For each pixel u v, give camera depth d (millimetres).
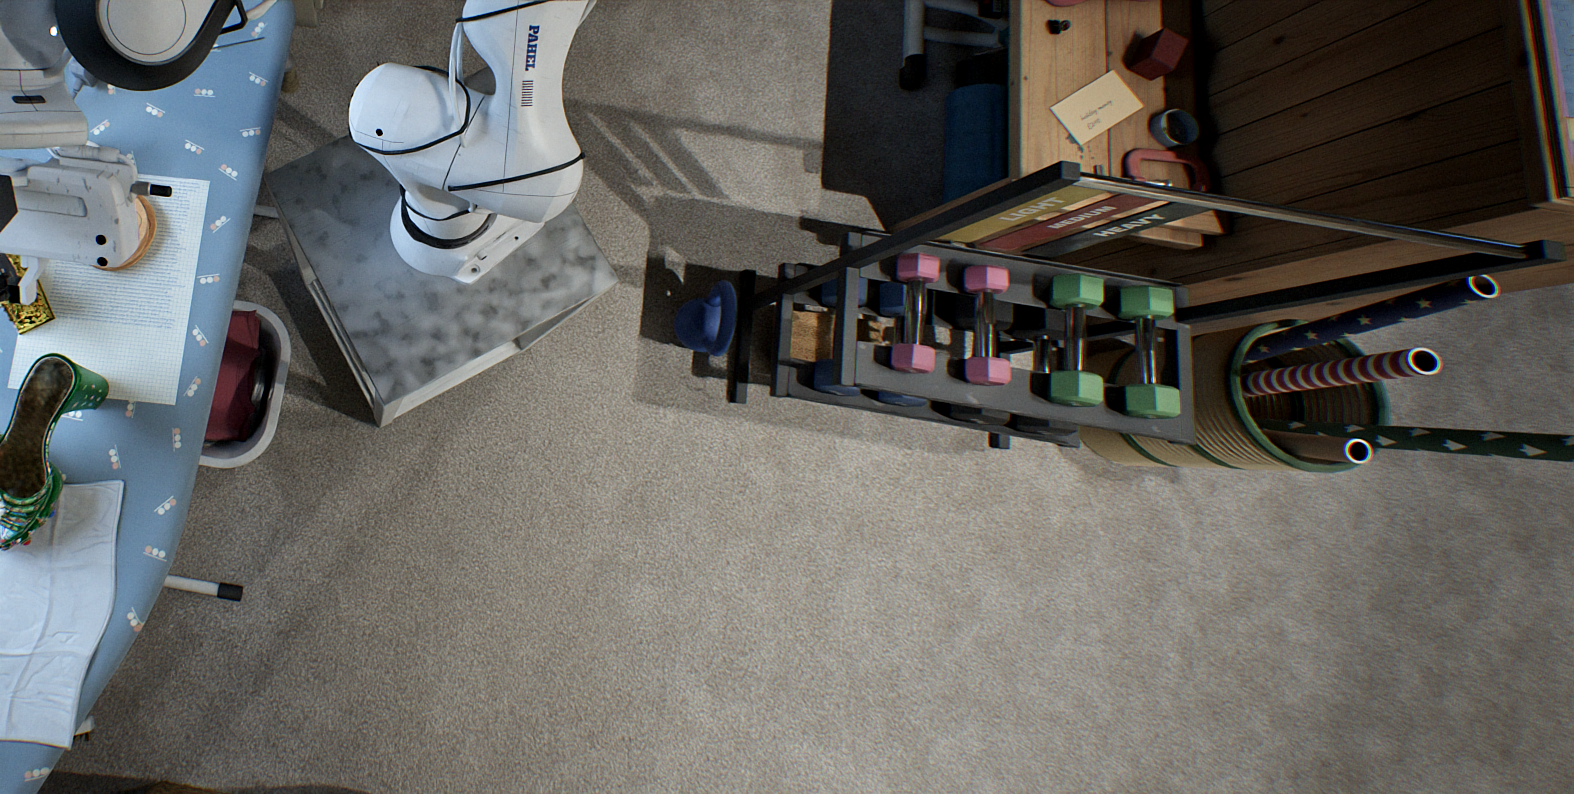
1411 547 1915
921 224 1345
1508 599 1893
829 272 1610
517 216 883
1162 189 1078
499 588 1863
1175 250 1693
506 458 1926
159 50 541
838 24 2190
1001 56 2177
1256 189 1551
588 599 1860
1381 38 1387
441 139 839
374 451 1925
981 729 1814
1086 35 1682
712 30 2180
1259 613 1877
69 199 640
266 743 1785
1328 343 1624
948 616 1865
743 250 2048
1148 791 1792
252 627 1836
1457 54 1279
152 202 1115
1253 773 1803
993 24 2066
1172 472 1944
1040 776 1795
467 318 1196
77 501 1026
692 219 2063
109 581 1007
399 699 1808
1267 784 1799
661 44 2169
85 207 641
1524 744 1825
